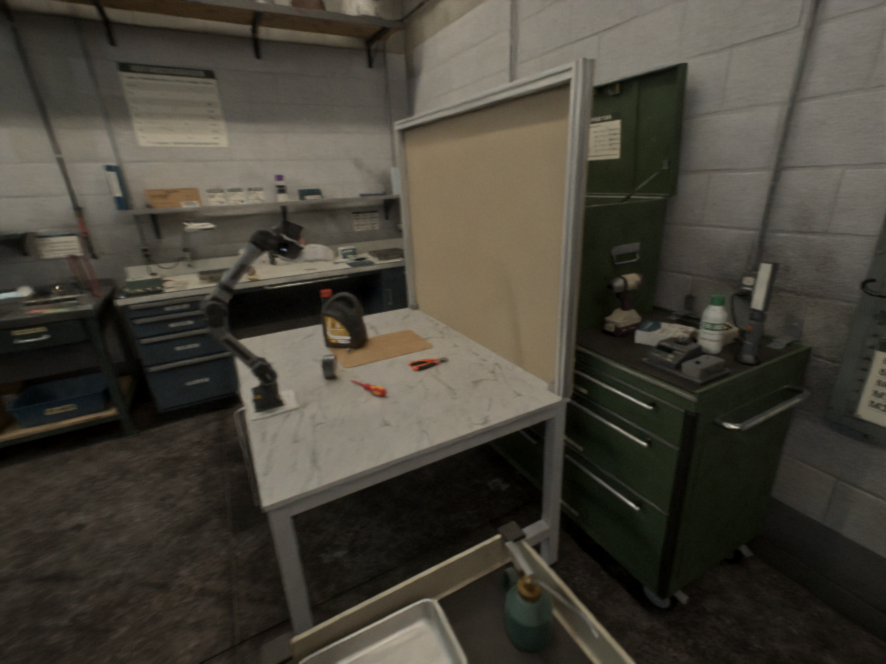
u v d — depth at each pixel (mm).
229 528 2071
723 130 1589
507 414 1424
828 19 1292
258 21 2874
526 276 1606
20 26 2599
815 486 1560
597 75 2018
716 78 1577
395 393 1596
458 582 840
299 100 3376
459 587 838
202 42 3004
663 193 1799
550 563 1773
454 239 2035
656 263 1821
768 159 1485
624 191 1961
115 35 2794
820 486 1547
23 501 2331
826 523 1555
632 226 1687
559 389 1518
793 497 1632
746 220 1579
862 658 1440
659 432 1339
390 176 3885
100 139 2896
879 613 1479
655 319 1809
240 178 3334
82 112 2820
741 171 1565
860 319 1337
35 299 2739
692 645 1487
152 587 1791
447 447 1322
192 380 2992
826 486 1531
